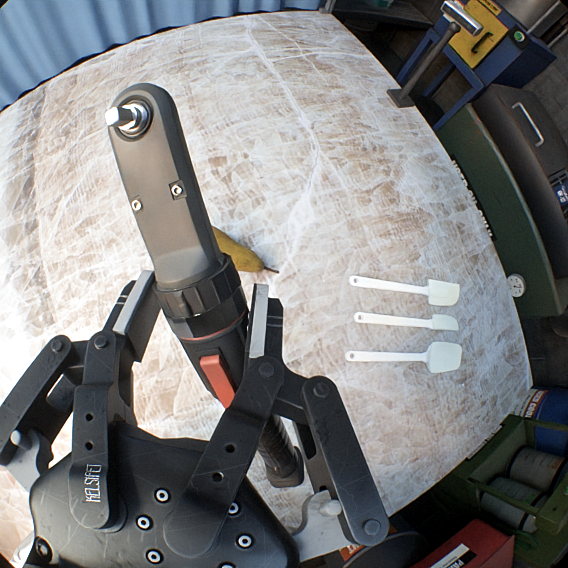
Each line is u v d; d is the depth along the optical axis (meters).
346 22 1.269
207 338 0.110
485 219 0.952
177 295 0.100
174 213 0.098
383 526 0.056
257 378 0.089
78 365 0.082
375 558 0.694
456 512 0.966
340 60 0.586
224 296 0.109
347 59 0.592
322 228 0.493
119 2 0.362
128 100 0.079
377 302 0.488
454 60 0.799
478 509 0.777
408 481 0.443
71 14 0.320
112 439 0.063
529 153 0.650
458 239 0.547
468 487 0.837
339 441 0.076
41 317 0.380
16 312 0.369
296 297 0.465
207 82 0.509
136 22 0.458
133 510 0.051
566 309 0.998
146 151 0.087
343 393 0.452
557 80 0.609
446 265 0.529
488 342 0.523
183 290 0.100
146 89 0.077
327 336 0.463
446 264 0.530
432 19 1.008
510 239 0.864
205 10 0.517
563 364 1.106
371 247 0.503
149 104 0.081
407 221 0.528
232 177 0.480
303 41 0.581
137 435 0.068
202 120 0.490
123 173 0.090
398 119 0.577
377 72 0.602
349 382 0.457
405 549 0.689
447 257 0.533
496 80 0.714
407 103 0.581
